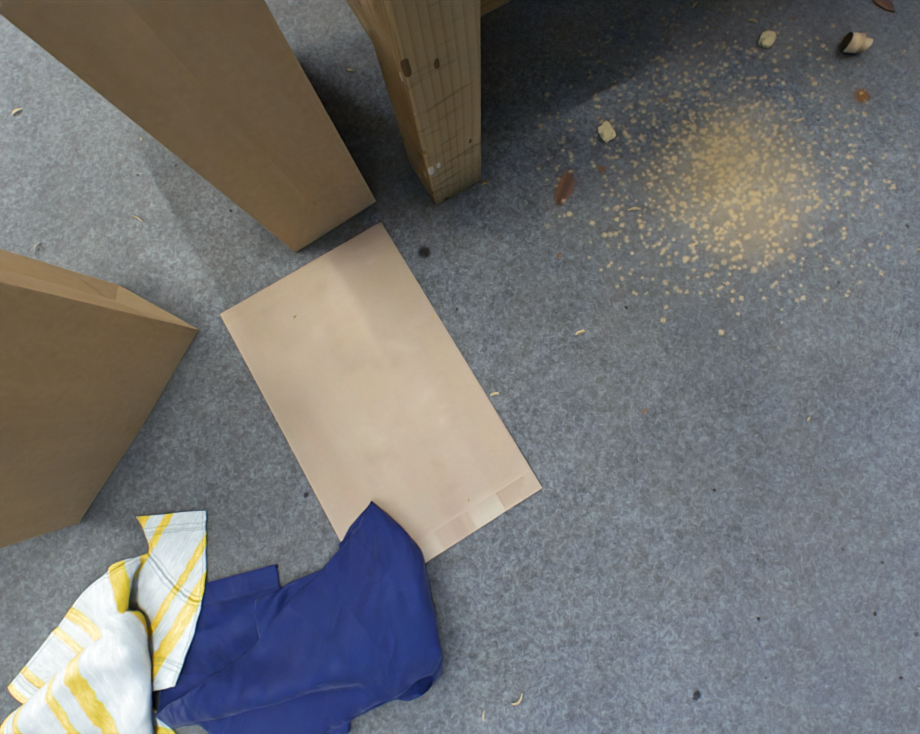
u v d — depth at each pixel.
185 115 0.226
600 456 0.377
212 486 0.374
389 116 0.420
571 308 0.394
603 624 0.359
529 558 0.366
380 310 0.390
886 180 0.410
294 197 0.336
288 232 0.370
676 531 0.368
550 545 0.367
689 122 0.418
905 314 0.393
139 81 0.199
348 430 0.375
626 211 0.406
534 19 0.433
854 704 0.350
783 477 0.374
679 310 0.394
